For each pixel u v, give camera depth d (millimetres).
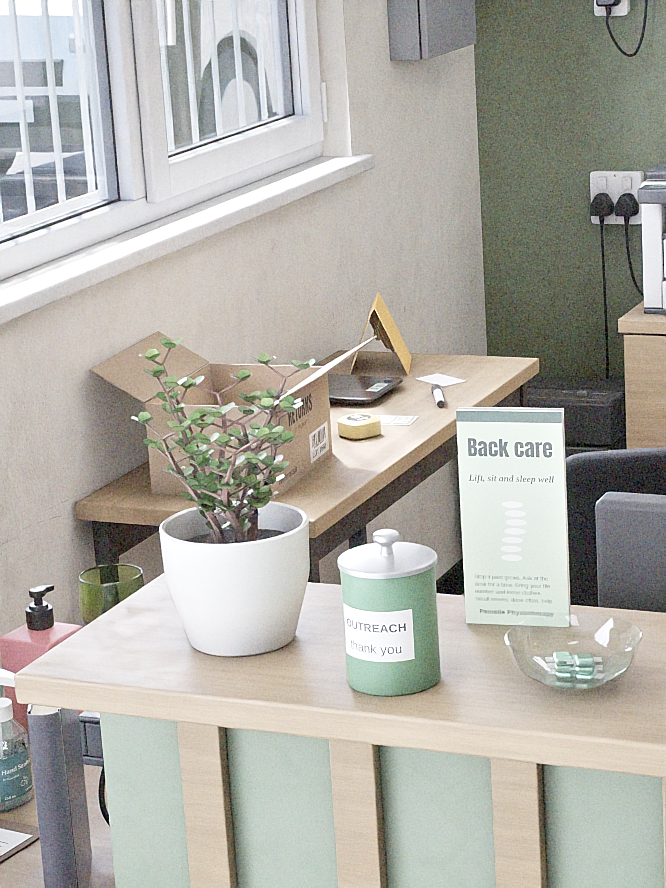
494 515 2158
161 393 2124
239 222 4270
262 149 4531
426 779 2140
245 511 2182
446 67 5291
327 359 4713
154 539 4119
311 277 4674
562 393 5329
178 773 2252
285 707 2027
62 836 2355
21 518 3701
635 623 2168
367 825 2161
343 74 4784
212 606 2118
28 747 2685
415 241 5176
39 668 2148
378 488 3888
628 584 2290
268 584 2114
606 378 5495
